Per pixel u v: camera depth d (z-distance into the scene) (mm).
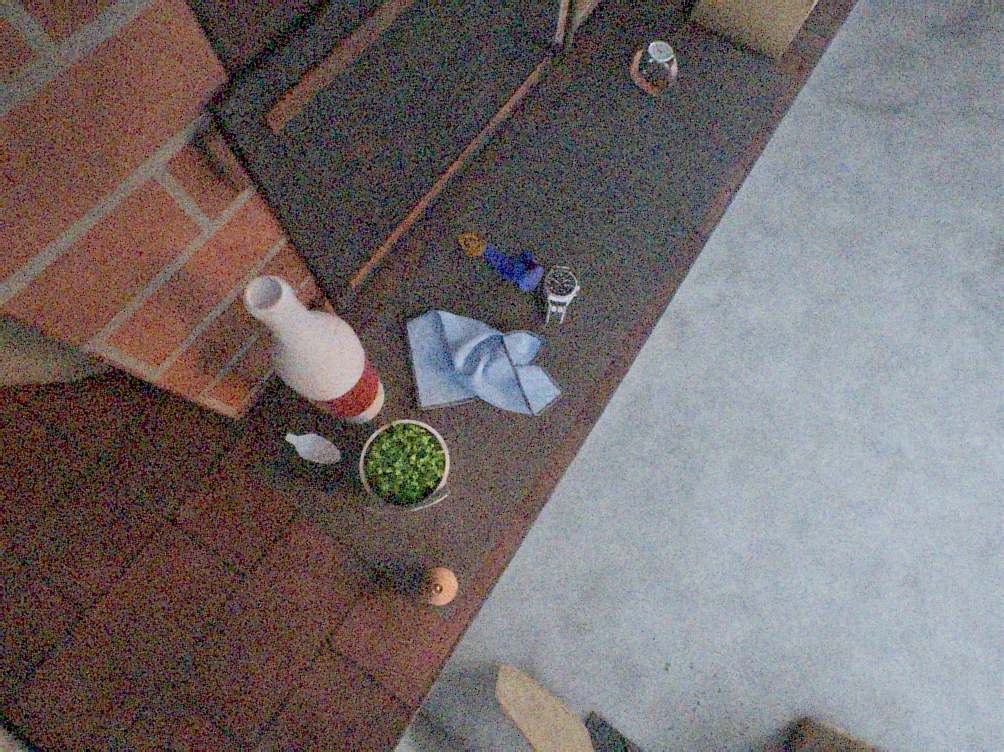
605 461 1406
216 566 557
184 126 338
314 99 407
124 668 524
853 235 1668
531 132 760
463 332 630
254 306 348
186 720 511
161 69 306
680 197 731
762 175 1736
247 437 603
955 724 1232
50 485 579
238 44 339
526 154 747
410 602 551
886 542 1360
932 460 1435
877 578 1330
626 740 1185
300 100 389
